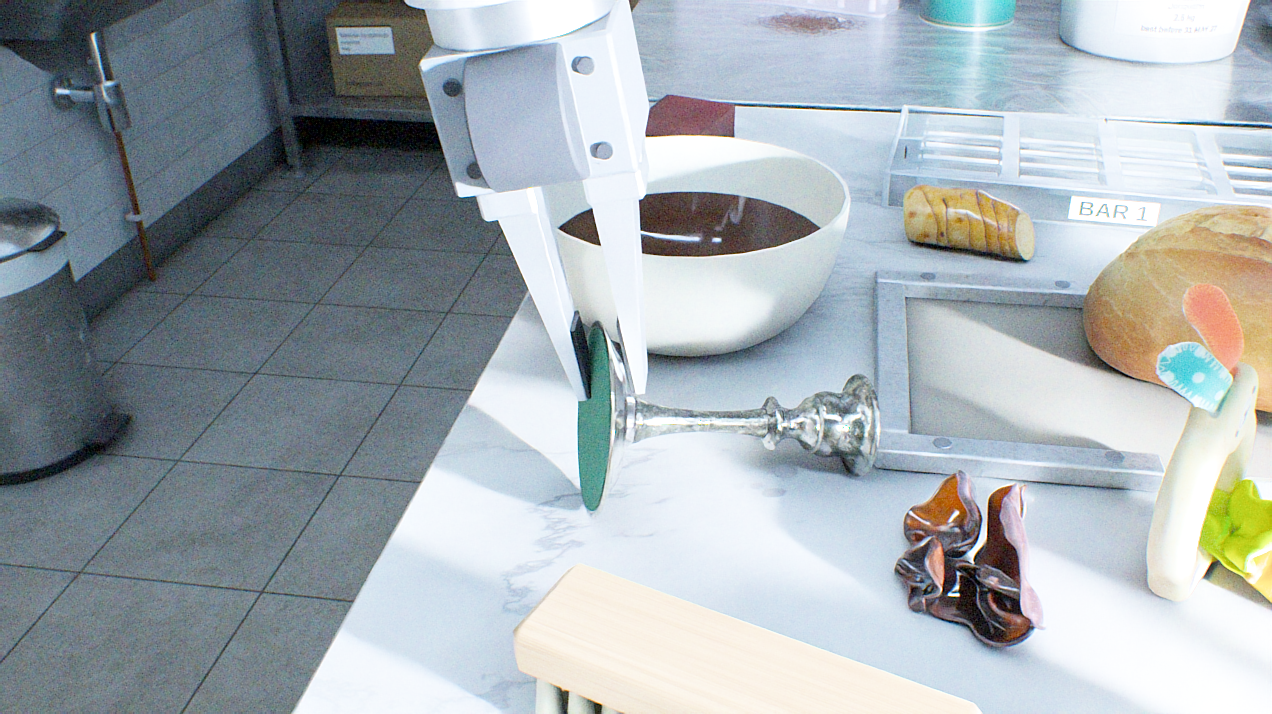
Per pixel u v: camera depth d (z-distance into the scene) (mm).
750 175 658
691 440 523
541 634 360
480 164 378
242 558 1848
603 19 385
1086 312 567
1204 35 992
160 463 2073
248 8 3100
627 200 422
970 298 631
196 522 1928
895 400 529
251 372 2341
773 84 971
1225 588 436
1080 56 1032
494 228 2937
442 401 2242
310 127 3509
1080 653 408
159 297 2628
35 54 2302
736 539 463
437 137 3517
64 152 2408
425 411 2212
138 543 1883
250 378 2321
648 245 667
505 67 373
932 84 967
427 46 3129
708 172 666
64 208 2420
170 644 1686
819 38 1090
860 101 931
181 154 2834
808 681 341
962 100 930
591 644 355
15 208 1963
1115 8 999
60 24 2134
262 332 2483
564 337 457
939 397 548
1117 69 998
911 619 423
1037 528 467
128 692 1607
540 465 507
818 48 1062
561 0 372
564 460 511
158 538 1893
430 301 2599
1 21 2149
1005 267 671
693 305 536
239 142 3103
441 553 457
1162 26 987
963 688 394
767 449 516
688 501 485
